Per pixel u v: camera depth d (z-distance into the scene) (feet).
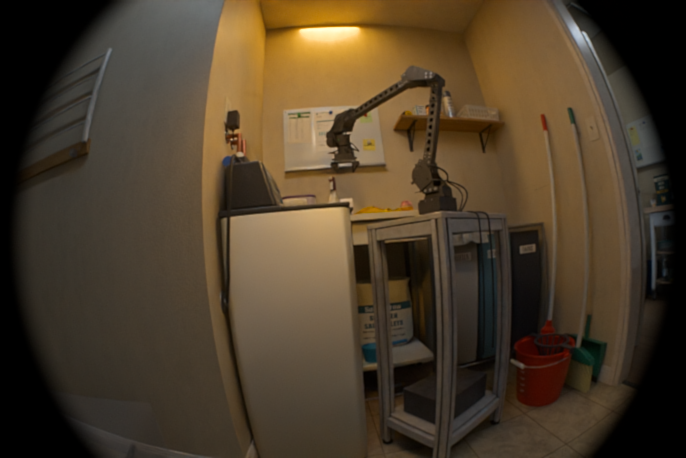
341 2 5.171
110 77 2.480
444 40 6.152
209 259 2.602
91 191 2.418
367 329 4.866
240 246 2.801
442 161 5.953
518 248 4.594
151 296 2.428
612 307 2.907
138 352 2.382
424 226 2.544
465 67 6.140
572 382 3.088
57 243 2.347
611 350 2.789
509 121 5.313
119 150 2.463
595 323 3.259
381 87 5.954
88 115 2.310
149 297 2.426
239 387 2.872
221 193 3.084
